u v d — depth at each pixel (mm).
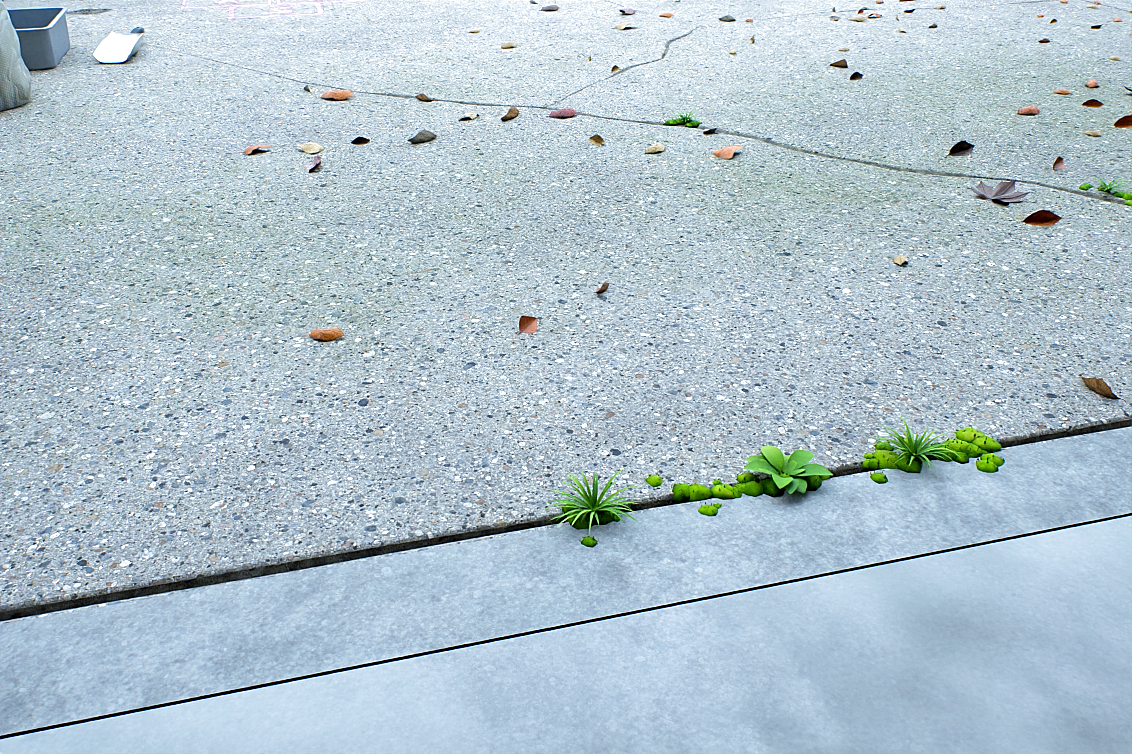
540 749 709
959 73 2450
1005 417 1091
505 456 1023
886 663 780
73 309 1312
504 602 838
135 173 1784
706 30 2891
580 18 3041
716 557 889
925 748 711
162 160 1848
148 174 1779
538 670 773
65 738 716
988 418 1089
